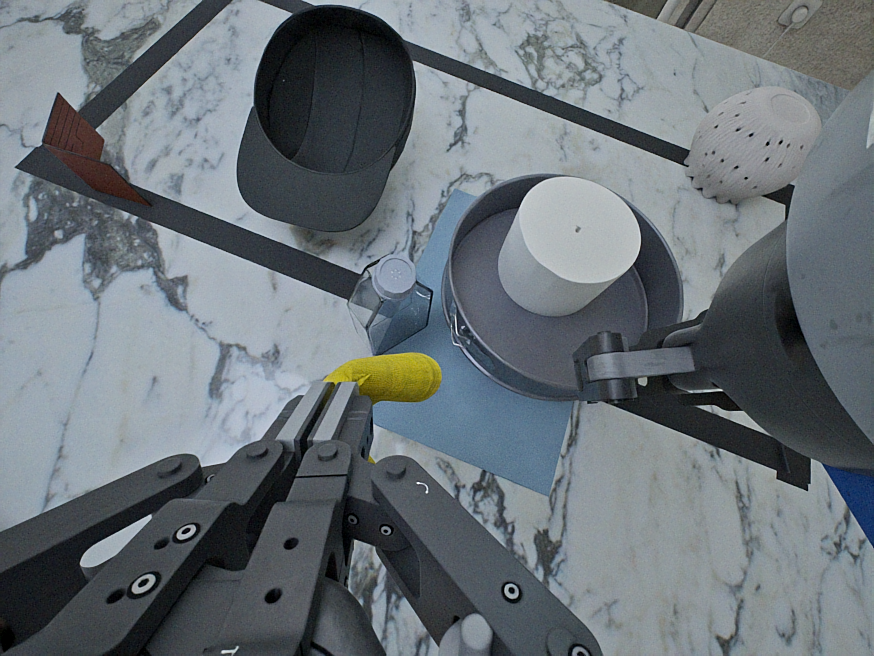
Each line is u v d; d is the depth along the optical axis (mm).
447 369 424
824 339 54
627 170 563
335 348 423
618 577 373
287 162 405
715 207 556
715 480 417
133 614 53
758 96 475
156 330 409
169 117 508
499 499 386
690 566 384
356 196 402
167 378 393
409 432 396
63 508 77
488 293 460
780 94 478
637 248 387
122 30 554
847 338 51
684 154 588
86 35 543
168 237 448
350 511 90
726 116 490
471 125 562
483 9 659
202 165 488
